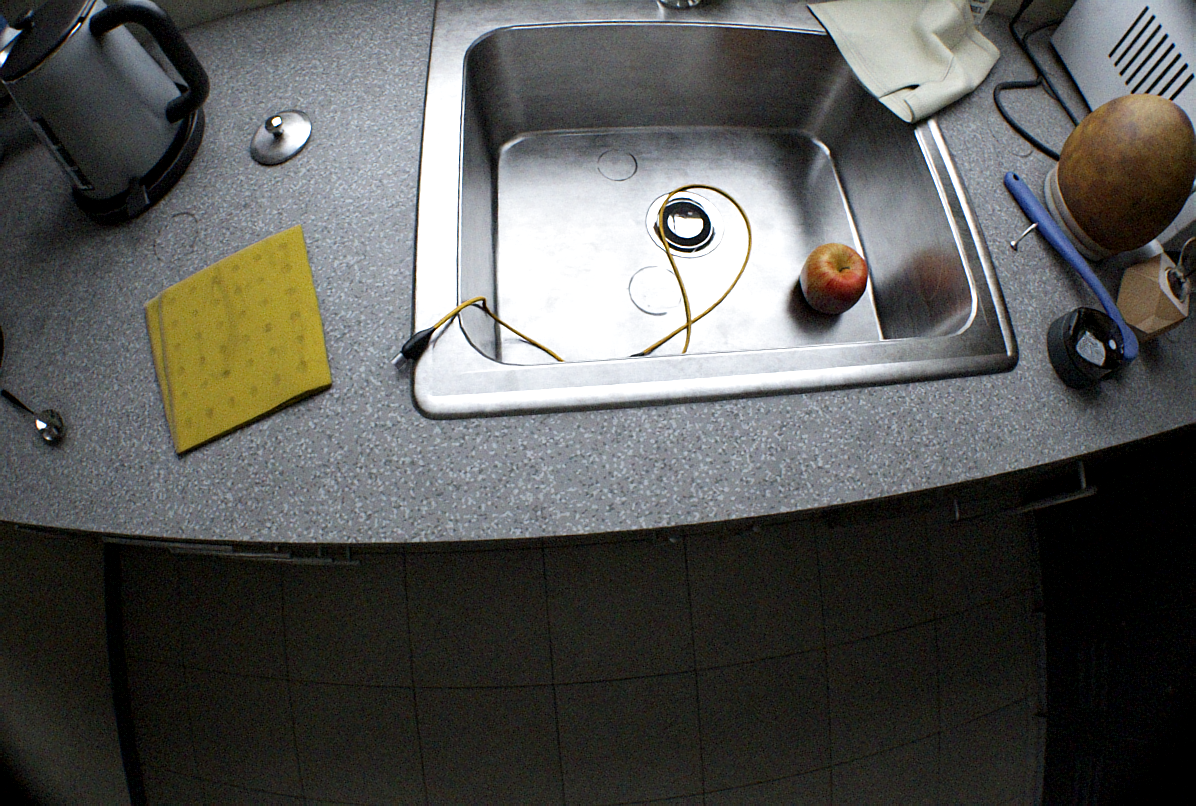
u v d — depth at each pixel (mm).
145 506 431
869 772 1128
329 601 1248
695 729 1177
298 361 467
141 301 492
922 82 578
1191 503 735
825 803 1106
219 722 1127
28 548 895
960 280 532
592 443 462
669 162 749
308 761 1115
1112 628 912
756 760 1150
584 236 711
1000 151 576
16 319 483
